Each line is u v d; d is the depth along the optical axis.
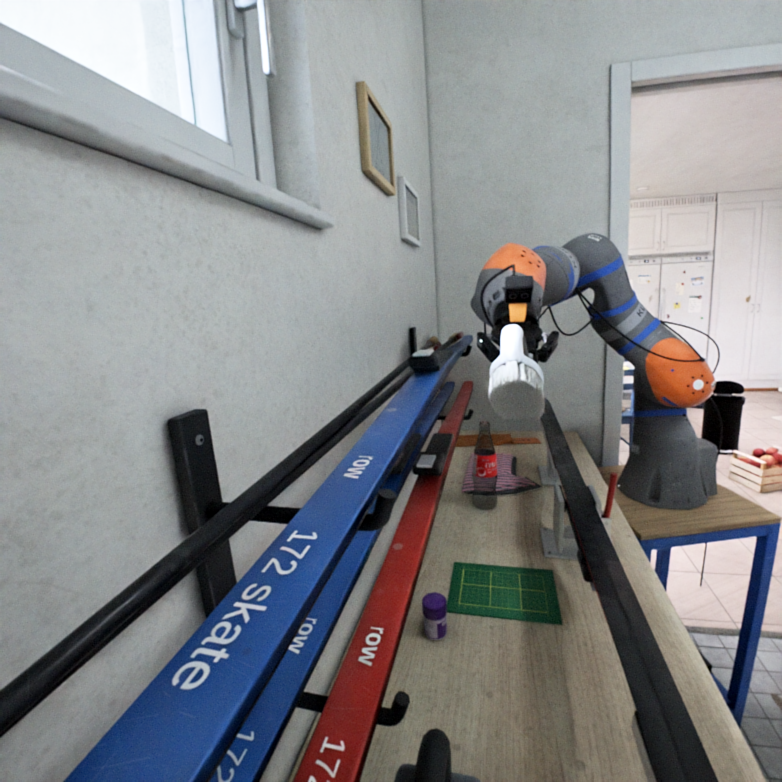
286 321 0.450
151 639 0.264
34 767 0.188
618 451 1.482
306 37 0.498
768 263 4.772
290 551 0.217
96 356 0.232
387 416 0.432
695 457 1.119
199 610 0.310
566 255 0.911
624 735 0.442
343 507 0.262
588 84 1.277
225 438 0.346
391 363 0.889
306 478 0.492
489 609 0.652
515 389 0.506
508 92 1.338
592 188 1.339
